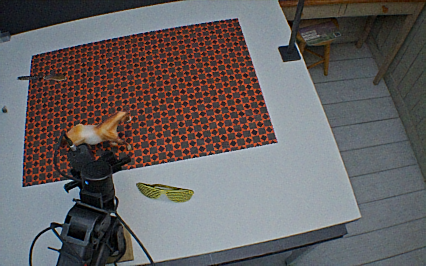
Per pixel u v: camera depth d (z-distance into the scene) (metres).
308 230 0.897
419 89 1.841
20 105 1.090
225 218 0.917
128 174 0.977
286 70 1.132
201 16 1.249
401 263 1.675
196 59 1.156
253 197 0.942
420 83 1.823
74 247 0.642
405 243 1.723
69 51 1.188
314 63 2.078
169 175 0.974
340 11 1.579
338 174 0.966
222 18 1.243
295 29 1.049
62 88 1.115
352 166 1.939
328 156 0.992
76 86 1.117
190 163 0.990
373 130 2.042
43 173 0.979
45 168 0.986
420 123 1.877
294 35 1.072
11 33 1.233
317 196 0.939
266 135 1.025
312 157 0.992
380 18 2.124
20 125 1.055
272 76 1.122
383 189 1.870
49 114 1.071
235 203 0.935
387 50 2.116
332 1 1.488
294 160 0.989
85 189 0.691
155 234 0.899
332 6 1.543
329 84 2.198
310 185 0.954
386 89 2.179
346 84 2.197
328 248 1.734
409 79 1.926
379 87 2.186
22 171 0.983
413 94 1.909
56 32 1.235
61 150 1.012
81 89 1.111
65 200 0.942
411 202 1.828
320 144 1.010
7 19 1.171
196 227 0.907
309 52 2.129
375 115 2.090
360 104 2.127
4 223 0.909
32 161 0.997
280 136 1.024
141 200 0.942
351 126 2.057
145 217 0.921
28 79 1.134
